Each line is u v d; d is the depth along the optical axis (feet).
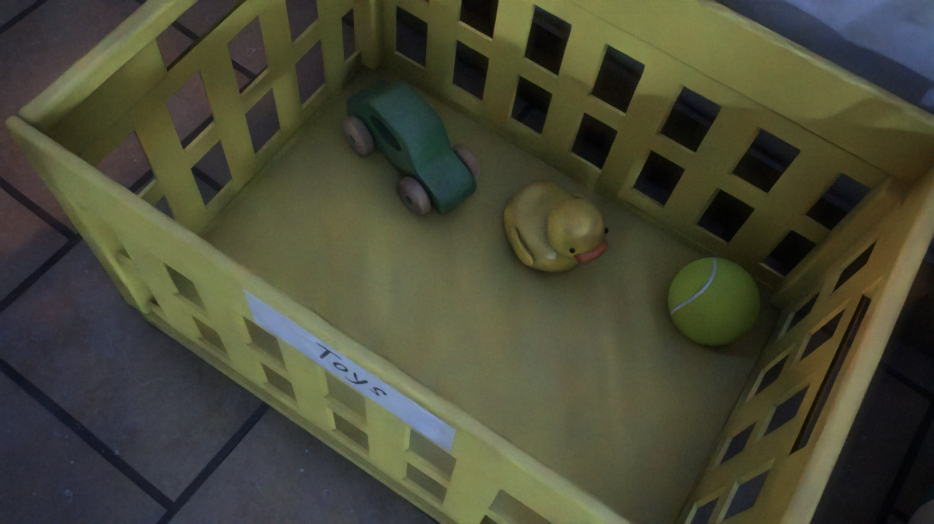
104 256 1.702
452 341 2.047
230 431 1.938
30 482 1.847
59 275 2.069
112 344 2.004
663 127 2.159
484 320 2.080
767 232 2.013
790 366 1.739
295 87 2.102
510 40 2.005
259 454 1.921
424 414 1.244
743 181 1.933
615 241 2.217
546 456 1.942
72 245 2.108
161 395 1.960
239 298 1.341
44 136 1.341
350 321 2.045
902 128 1.569
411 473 1.895
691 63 1.737
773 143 2.015
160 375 1.981
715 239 2.146
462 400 1.983
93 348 1.995
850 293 1.626
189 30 2.446
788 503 1.196
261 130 2.315
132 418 1.930
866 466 2.045
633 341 2.093
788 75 1.623
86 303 2.044
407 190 2.117
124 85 1.521
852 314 1.524
